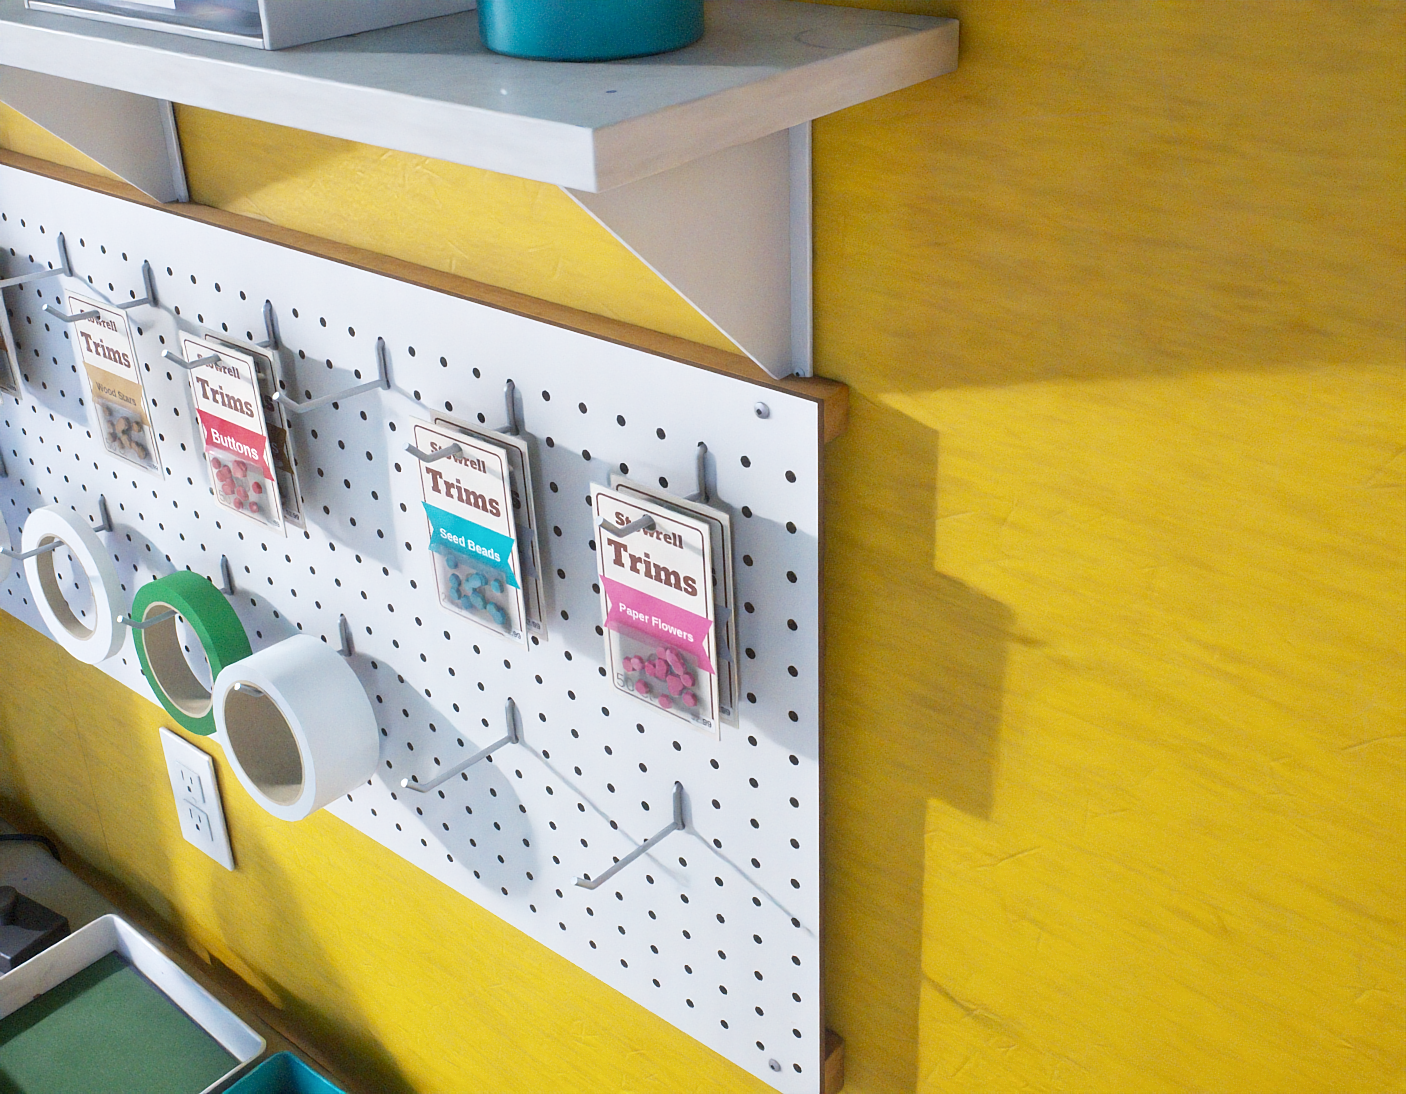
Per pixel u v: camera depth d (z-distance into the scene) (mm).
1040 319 594
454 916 1060
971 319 614
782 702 727
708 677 696
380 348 829
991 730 685
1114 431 590
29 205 1032
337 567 943
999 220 590
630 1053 976
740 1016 840
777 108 491
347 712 922
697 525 662
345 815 1053
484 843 948
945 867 734
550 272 764
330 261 834
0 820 1534
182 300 949
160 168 936
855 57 519
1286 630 574
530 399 767
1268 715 591
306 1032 1295
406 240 828
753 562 706
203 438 915
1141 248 556
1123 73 537
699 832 805
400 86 483
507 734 888
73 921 1401
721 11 592
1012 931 721
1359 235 505
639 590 705
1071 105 554
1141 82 534
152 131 926
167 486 1049
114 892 1471
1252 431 554
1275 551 565
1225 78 515
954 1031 772
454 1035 1123
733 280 626
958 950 749
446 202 796
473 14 599
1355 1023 616
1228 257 537
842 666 731
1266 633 579
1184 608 598
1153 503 591
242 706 964
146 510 1082
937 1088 796
